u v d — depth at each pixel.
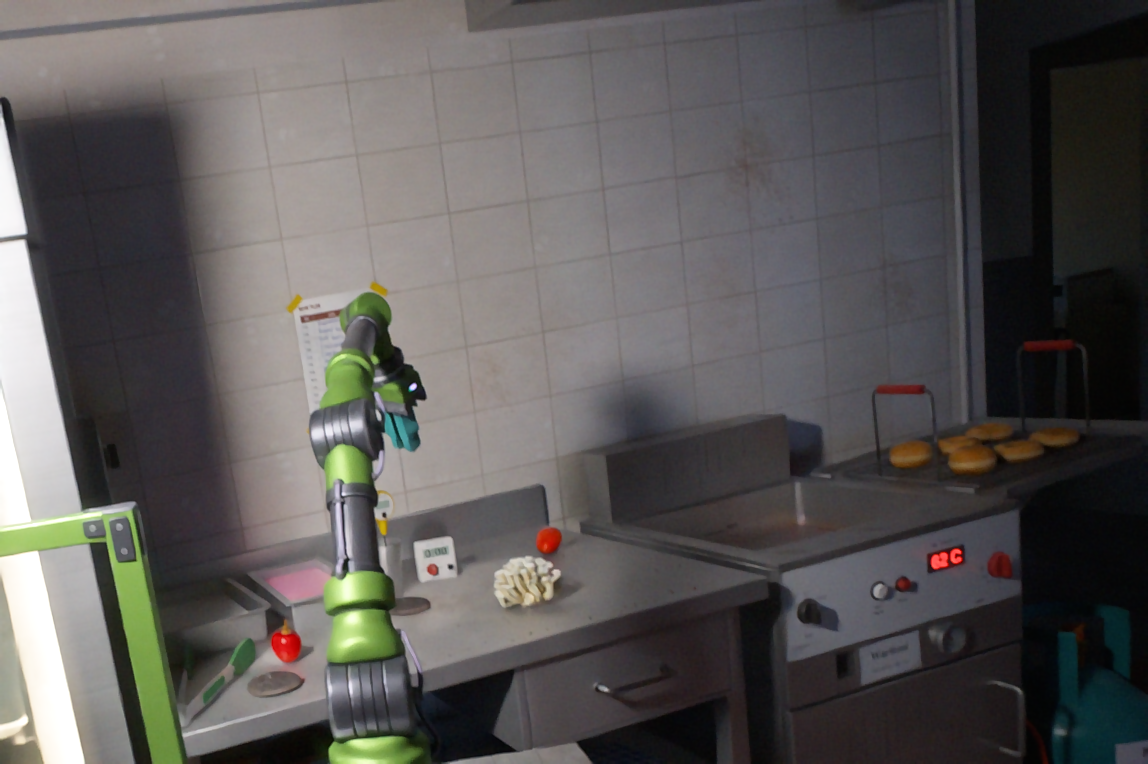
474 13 2.100
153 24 1.940
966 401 2.622
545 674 1.618
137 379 2.062
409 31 2.106
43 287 1.346
